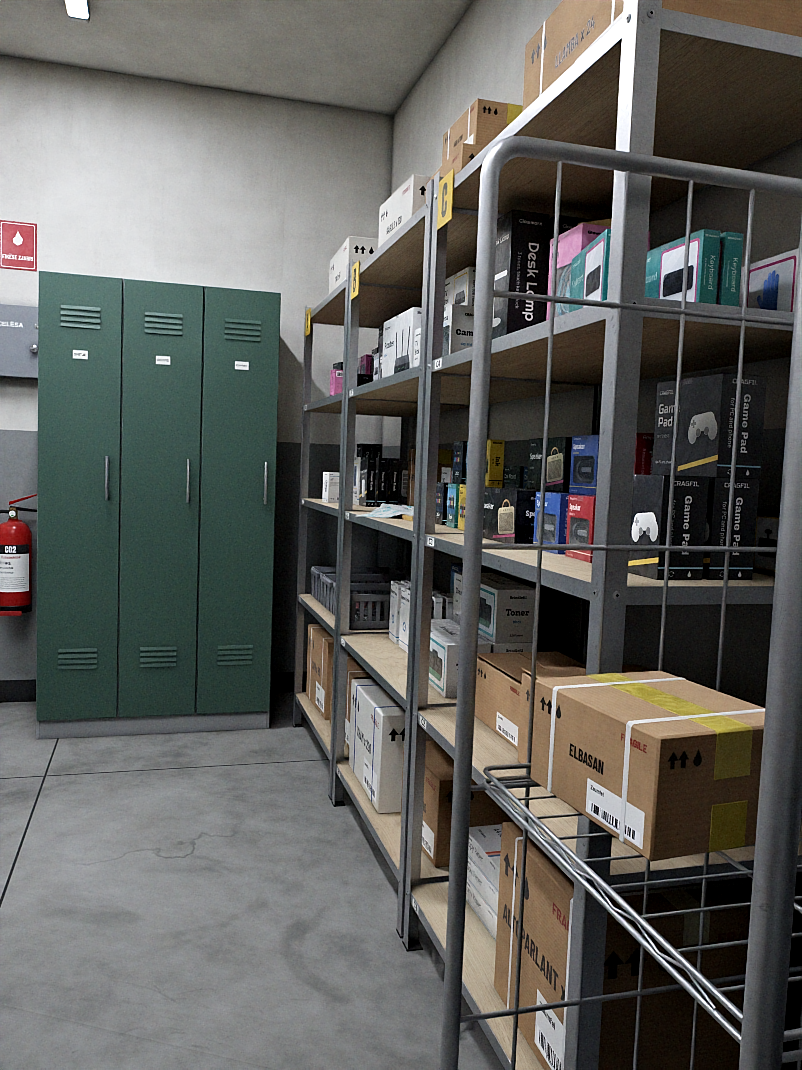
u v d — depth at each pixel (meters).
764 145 1.451
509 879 1.531
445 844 2.064
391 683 2.149
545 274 1.766
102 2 3.097
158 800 2.751
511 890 1.521
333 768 2.775
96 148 3.665
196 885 2.213
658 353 1.456
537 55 1.524
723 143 1.449
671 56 1.155
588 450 1.582
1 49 3.490
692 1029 1.284
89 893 2.152
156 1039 1.622
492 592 2.077
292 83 3.701
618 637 1.135
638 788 0.807
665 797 0.790
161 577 3.343
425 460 1.876
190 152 3.770
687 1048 1.284
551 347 1.025
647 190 1.090
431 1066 1.578
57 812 2.629
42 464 3.190
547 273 1.791
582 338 1.325
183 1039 1.625
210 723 3.464
